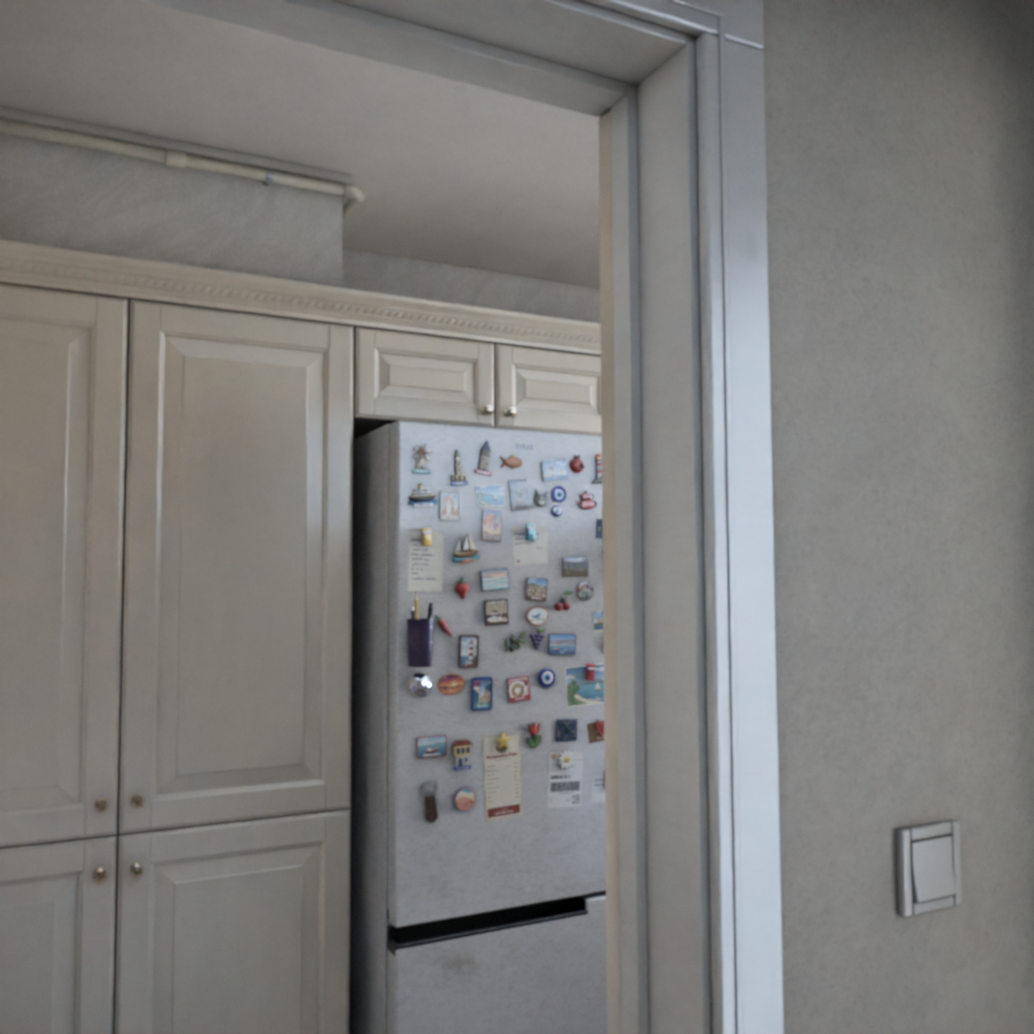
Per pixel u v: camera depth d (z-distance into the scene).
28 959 2.049
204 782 2.237
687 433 0.833
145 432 2.216
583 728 2.493
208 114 2.192
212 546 2.270
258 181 2.419
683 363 0.841
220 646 2.266
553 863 2.431
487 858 2.349
